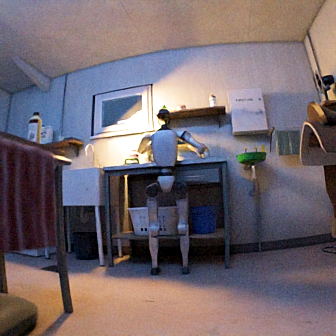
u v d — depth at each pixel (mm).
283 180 2373
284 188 2361
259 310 988
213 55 2713
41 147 1003
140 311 1118
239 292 1284
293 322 815
